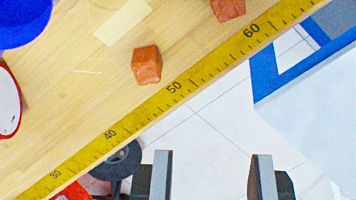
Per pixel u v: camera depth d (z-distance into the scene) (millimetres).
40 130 570
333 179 856
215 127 1806
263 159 180
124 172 1695
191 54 493
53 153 593
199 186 2015
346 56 696
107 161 1728
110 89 527
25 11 397
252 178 181
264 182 172
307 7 454
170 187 171
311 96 744
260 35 475
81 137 574
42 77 521
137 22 473
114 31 481
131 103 537
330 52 722
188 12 464
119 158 1747
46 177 620
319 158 826
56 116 555
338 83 726
